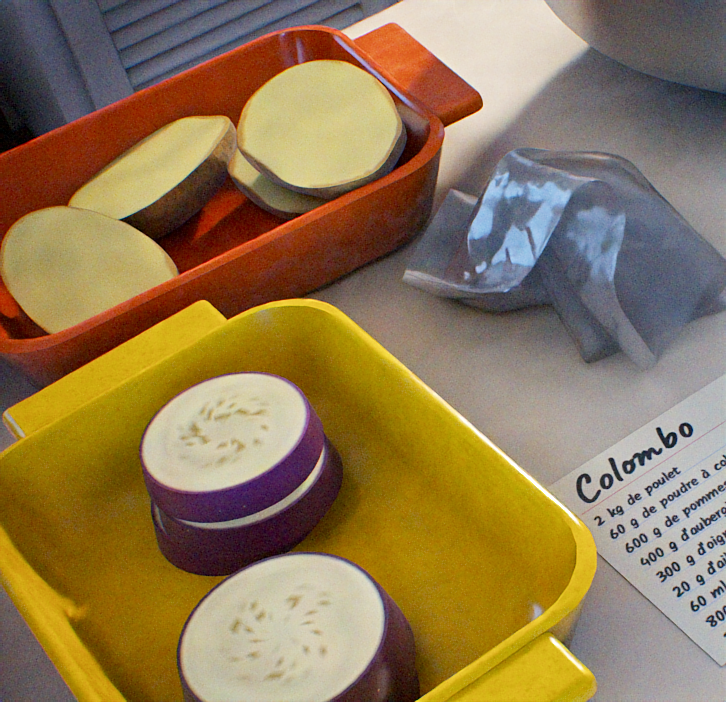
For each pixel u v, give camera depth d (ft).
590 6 2.213
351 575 1.707
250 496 1.847
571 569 1.691
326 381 2.073
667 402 2.011
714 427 1.961
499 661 1.586
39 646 1.917
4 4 6.226
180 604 1.890
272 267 2.204
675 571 1.812
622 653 1.747
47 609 1.789
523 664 1.579
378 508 1.941
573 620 1.644
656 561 1.827
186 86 2.521
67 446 1.978
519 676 1.570
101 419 1.990
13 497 1.950
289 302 2.052
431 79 2.382
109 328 2.120
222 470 1.861
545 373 2.092
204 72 2.525
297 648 1.649
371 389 1.982
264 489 1.850
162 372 2.013
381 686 1.628
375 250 2.294
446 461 1.874
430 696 1.565
